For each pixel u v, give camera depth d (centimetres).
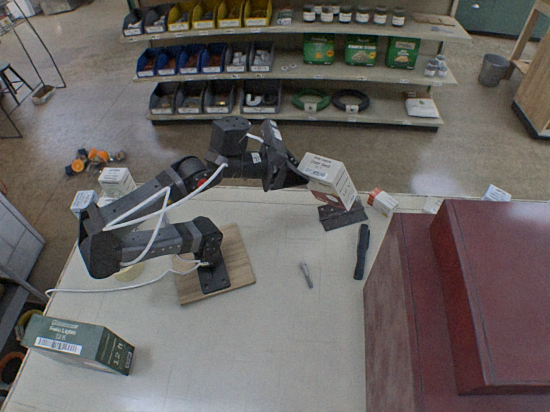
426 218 54.7
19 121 305.7
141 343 74.2
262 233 93.5
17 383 67.1
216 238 76.8
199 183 62.6
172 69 225.2
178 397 65.9
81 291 83.3
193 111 253.8
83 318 78.6
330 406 63.3
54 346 58.3
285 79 267.0
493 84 289.3
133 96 309.9
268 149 65.5
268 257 88.3
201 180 62.5
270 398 65.3
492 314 35.3
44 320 62.0
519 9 336.3
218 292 81.4
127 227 57.7
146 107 294.0
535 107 231.4
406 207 96.1
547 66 214.1
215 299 81.3
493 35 374.4
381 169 224.1
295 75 218.6
